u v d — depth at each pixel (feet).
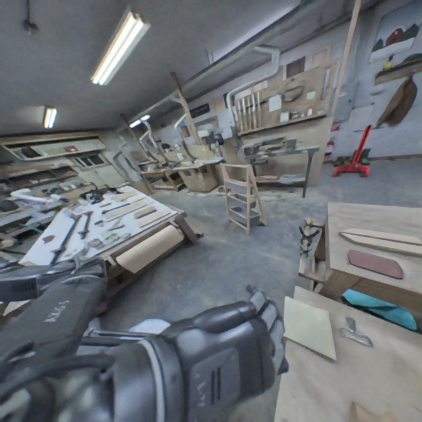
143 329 2.595
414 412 0.826
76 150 13.156
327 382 0.982
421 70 6.243
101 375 0.240
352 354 1.069
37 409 0.188
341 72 4.541
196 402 0.272
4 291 0.829
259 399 2.017
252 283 3.568
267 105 6.114
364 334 1.148
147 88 8.254
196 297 3.555
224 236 5.498
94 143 14.751
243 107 6.540
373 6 5.804
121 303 3.856
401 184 6.082
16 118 8.081
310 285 2.731
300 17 4.363
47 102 7.184
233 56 5.753
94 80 5.556
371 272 1.234
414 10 5.473
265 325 0.426
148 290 4.043
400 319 1.983
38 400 0.197
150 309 3.533
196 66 7.162
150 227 3.629
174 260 4.905
